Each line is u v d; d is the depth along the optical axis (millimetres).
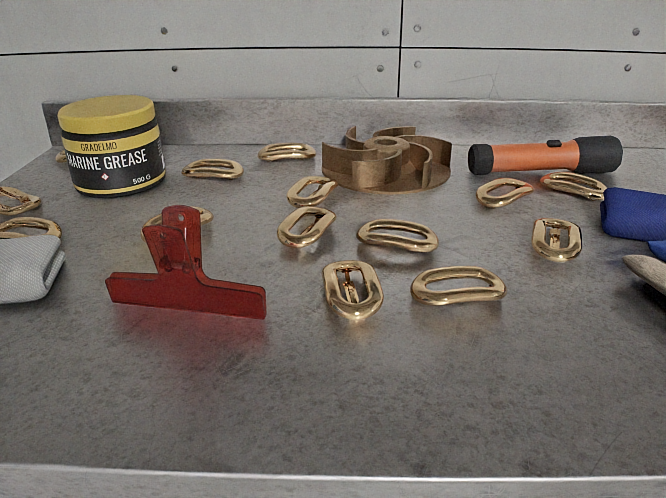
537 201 550
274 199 558
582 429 286
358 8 646
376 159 603
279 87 697
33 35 670
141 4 649
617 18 640
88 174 550
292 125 703
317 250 463
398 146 605
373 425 291
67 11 655
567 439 280
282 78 691
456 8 642
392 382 320
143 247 470
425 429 288
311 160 662
